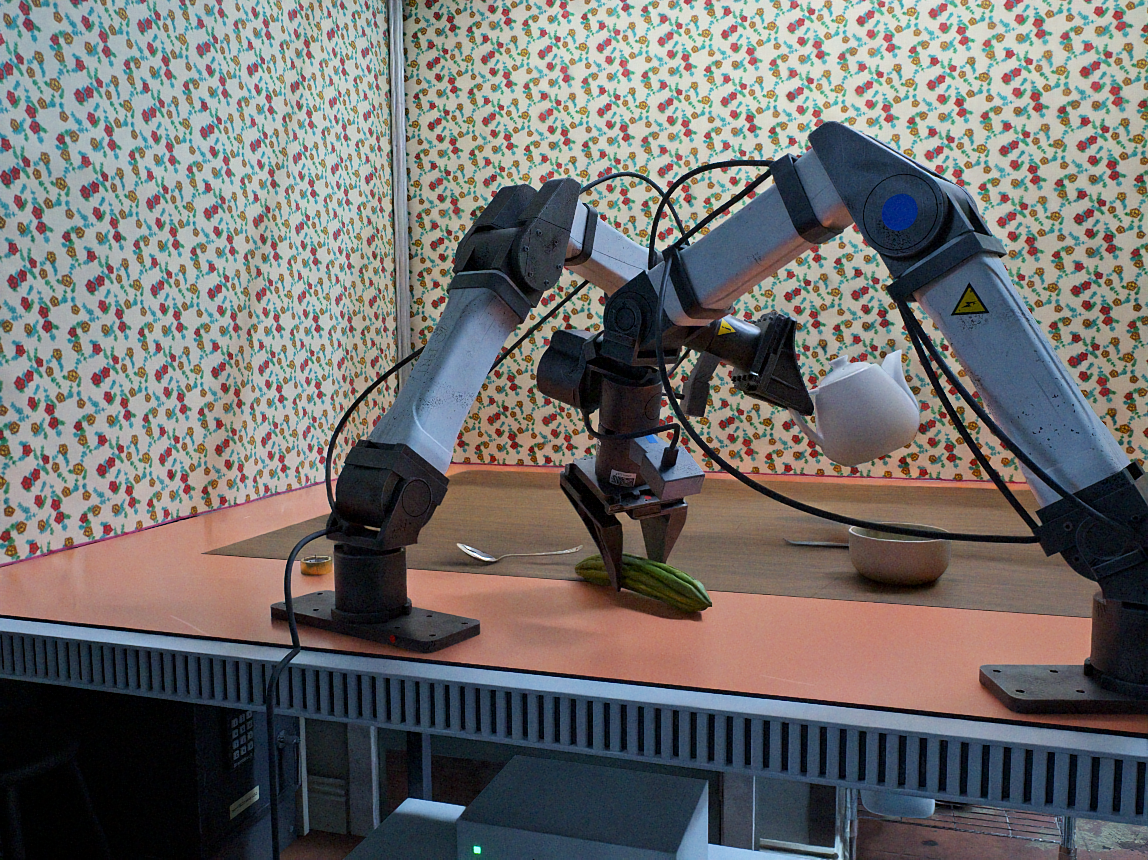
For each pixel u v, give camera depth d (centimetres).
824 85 168.5
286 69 159.7
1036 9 157.3
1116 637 66.2
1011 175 160.7
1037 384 68.3
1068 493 63.3
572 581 101.7
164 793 196.9
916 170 69.8
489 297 91.5
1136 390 158.4
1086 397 160.5
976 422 166.5
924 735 63.1
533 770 164.5
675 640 81.7
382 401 191.4
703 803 156.6
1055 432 67.7
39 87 114.3
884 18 164.5
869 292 169.5
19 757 172.0
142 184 130.1
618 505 90.9
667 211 179.3
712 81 174.4
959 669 74.0
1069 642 80.2
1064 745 60.9
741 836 205.1
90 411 122.4
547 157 185.5
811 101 169.6
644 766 211.4
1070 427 67.1
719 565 107.9
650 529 96.8
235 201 147.9
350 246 180.2
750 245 80.4
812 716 65.9
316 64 167.6
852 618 87.5
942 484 164.8
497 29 185.7
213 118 142.9
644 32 177.2
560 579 102.3
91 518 123.0
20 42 111.7
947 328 71.5
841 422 119.4
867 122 166.9
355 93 180.0
